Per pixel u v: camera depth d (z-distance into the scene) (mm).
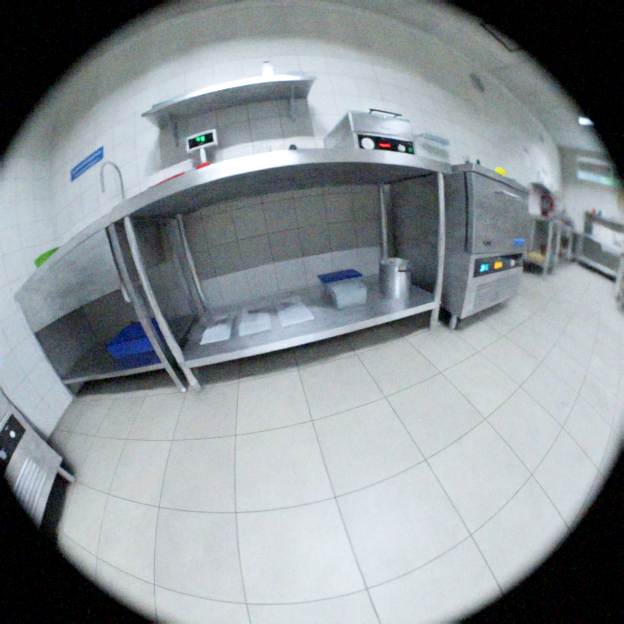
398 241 1270
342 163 633
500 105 774
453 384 671
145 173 822
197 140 748
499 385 573
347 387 797
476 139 1043
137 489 377
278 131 915
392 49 575
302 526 341
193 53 426
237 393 844
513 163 1179
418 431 544
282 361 1016
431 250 977
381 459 493
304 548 280
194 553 230
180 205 756
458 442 454
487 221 644
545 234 1832
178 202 686
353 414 673
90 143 519
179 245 1098
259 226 1171
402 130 639
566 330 613
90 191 708
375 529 302
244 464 534
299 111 866
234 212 1099
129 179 798
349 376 852
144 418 699
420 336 1004
